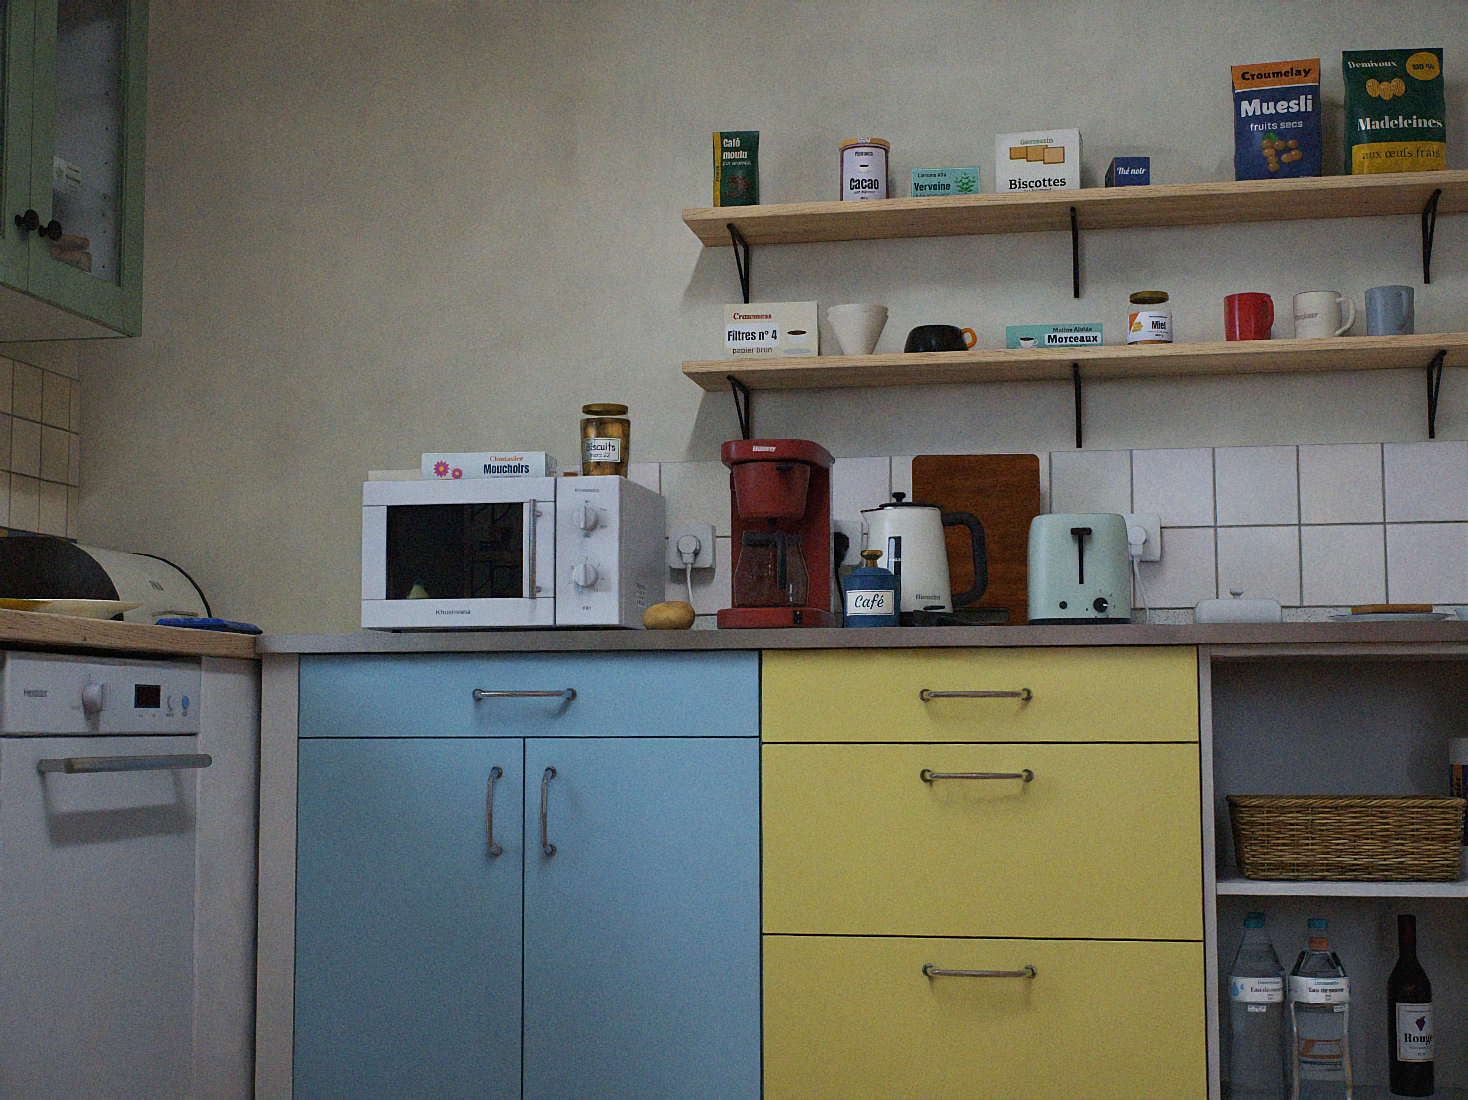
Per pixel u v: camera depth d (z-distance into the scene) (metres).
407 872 3.466
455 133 4.090
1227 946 3.664
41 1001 2.859
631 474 3.952
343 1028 3.464
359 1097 3.448
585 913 3.404
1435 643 3.210
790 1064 3.320
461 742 3.468
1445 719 3.628
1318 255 3.758
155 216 4.196
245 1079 3.504
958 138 3.901
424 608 3.556
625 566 3.539
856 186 3.781
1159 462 3.769
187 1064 3.295
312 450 4.089
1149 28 3.851
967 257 3.878
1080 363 3.650
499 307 4.042
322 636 3.502
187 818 3.312
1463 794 3.461
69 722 2.941
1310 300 3.609
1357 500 3.698
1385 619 3.328
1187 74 3.831
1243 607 3.588
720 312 3.958
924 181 3.758
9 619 2.755
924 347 3.718
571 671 3.443
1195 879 3.227
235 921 3.477
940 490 3.735
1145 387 3.796
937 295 3.883
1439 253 3.719
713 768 3.384
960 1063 3.270
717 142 3.869
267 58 4.179
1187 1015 3.212
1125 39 3.858
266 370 4.122
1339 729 3.660
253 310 4.138
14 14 3.348
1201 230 3.801
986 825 3.294
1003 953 3.273
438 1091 3.424
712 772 3.384
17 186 3.347
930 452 3.860
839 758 3.347
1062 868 3.267
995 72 3.898
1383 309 3.566
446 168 4.087
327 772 3.507
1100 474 3.787
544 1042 3.398
